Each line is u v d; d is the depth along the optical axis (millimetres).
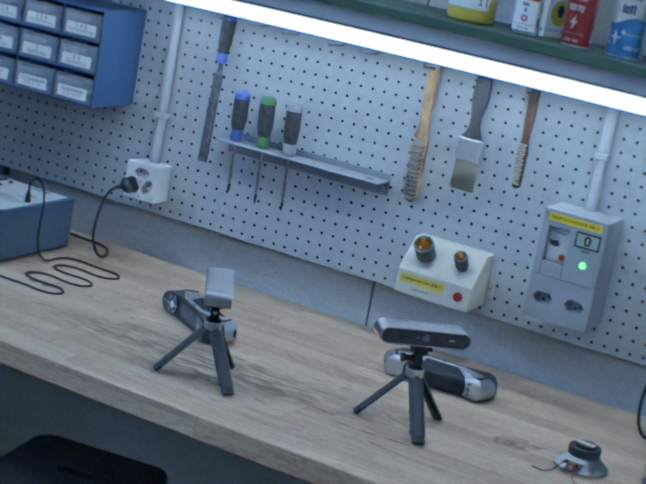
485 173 2827
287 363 2711
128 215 3276
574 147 2740
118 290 2952
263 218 3062
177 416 2406
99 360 2549
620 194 2711
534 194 2788
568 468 2431
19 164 3333
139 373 2524
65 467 2713
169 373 2551
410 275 2832
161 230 3241
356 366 2763
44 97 3277
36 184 3381
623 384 2809
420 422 2439
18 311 2719
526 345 2889
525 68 2763
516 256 2821
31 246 3054
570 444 2451
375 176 2930
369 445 2395
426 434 2487
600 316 2752
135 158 3187
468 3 2656
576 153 2740
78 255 3136
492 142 2812
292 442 2350
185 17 3084
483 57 2798
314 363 2738
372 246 2957
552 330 2807
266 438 2346
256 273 3146
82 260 3106
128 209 3274
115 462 2777
